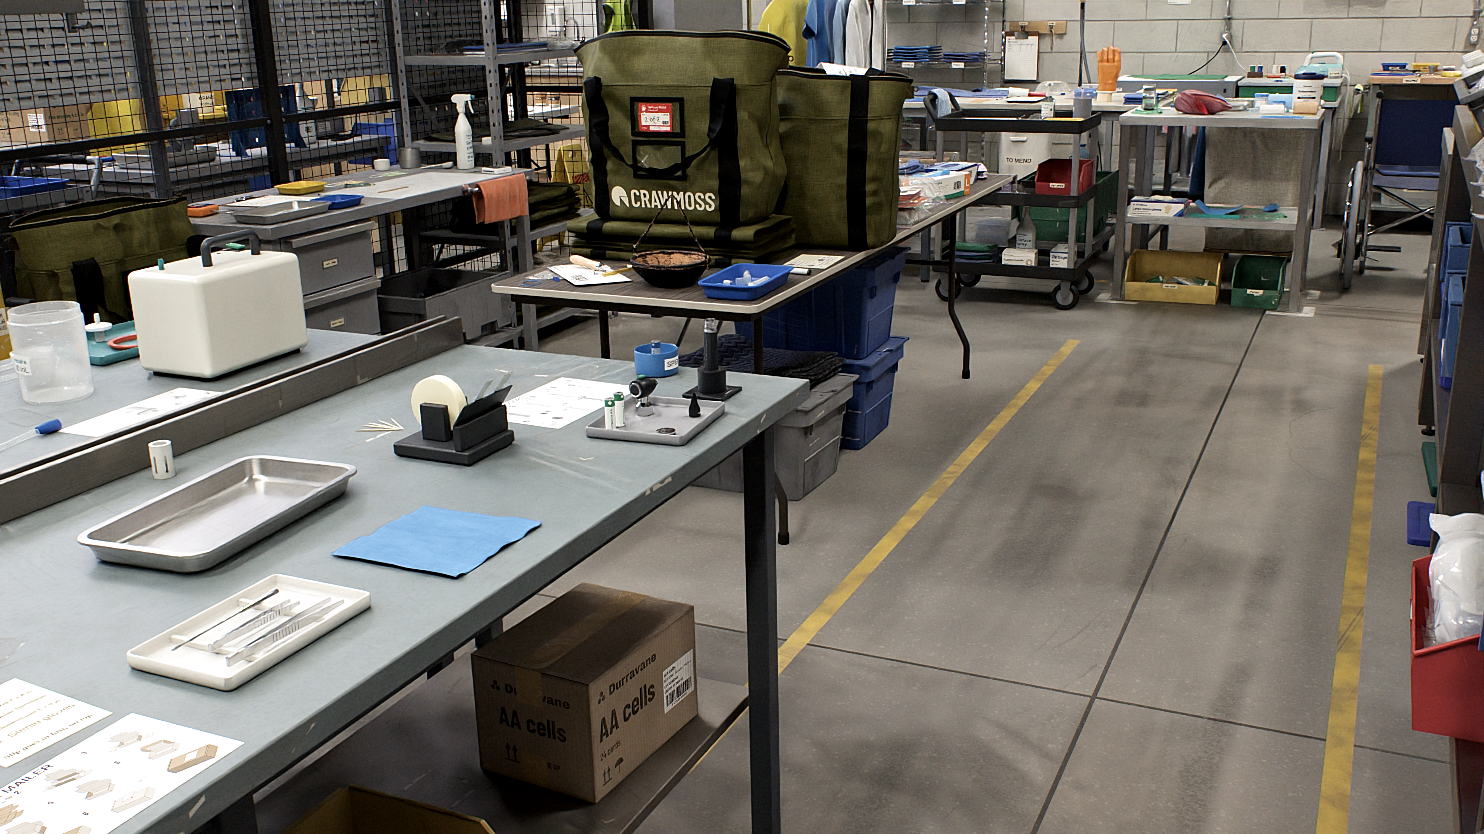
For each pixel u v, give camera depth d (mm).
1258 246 6830
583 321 6378
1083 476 4248
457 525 1622
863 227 3866
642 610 2237
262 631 1361
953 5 9392
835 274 3812
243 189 5131
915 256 7725
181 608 1423
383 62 5659
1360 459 4343
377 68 5641
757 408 2056
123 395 2196
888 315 4614
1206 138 6800
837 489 4184
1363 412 4808
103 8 4419
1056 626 3266
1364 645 3141
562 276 3604
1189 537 3768
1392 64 8195
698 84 3605
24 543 1604
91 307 3779
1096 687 2981
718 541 3811
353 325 4563
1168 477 4223
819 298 4414
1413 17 8280
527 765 2107
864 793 2609
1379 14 8347
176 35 4692
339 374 2180
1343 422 4705
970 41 9412
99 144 4354
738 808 2570
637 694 2126
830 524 3913
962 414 4883
